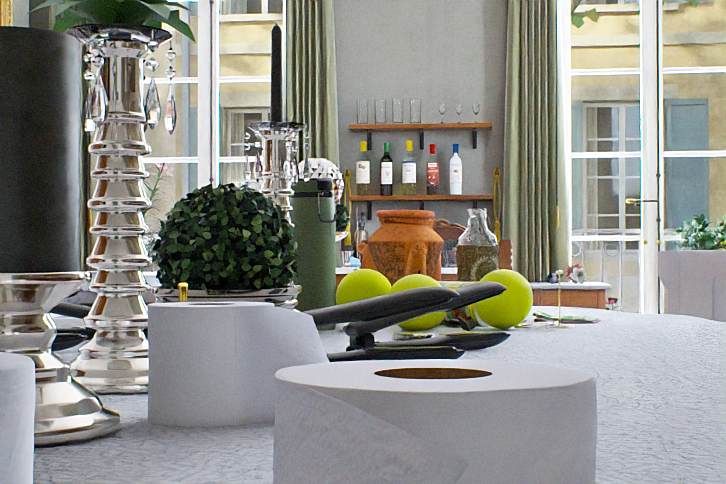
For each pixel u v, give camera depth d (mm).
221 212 1349
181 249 1348
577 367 1218
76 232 766
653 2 6675
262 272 1356
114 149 1018
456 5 6534
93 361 1006
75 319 2164
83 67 6640
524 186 6315
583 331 1803
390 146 6565
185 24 1081
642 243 6677
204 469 635
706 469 631
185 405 795
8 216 727
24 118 731
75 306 1626
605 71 6721
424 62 6550
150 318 822
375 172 6572
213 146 6977
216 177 6972
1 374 357
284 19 6508
